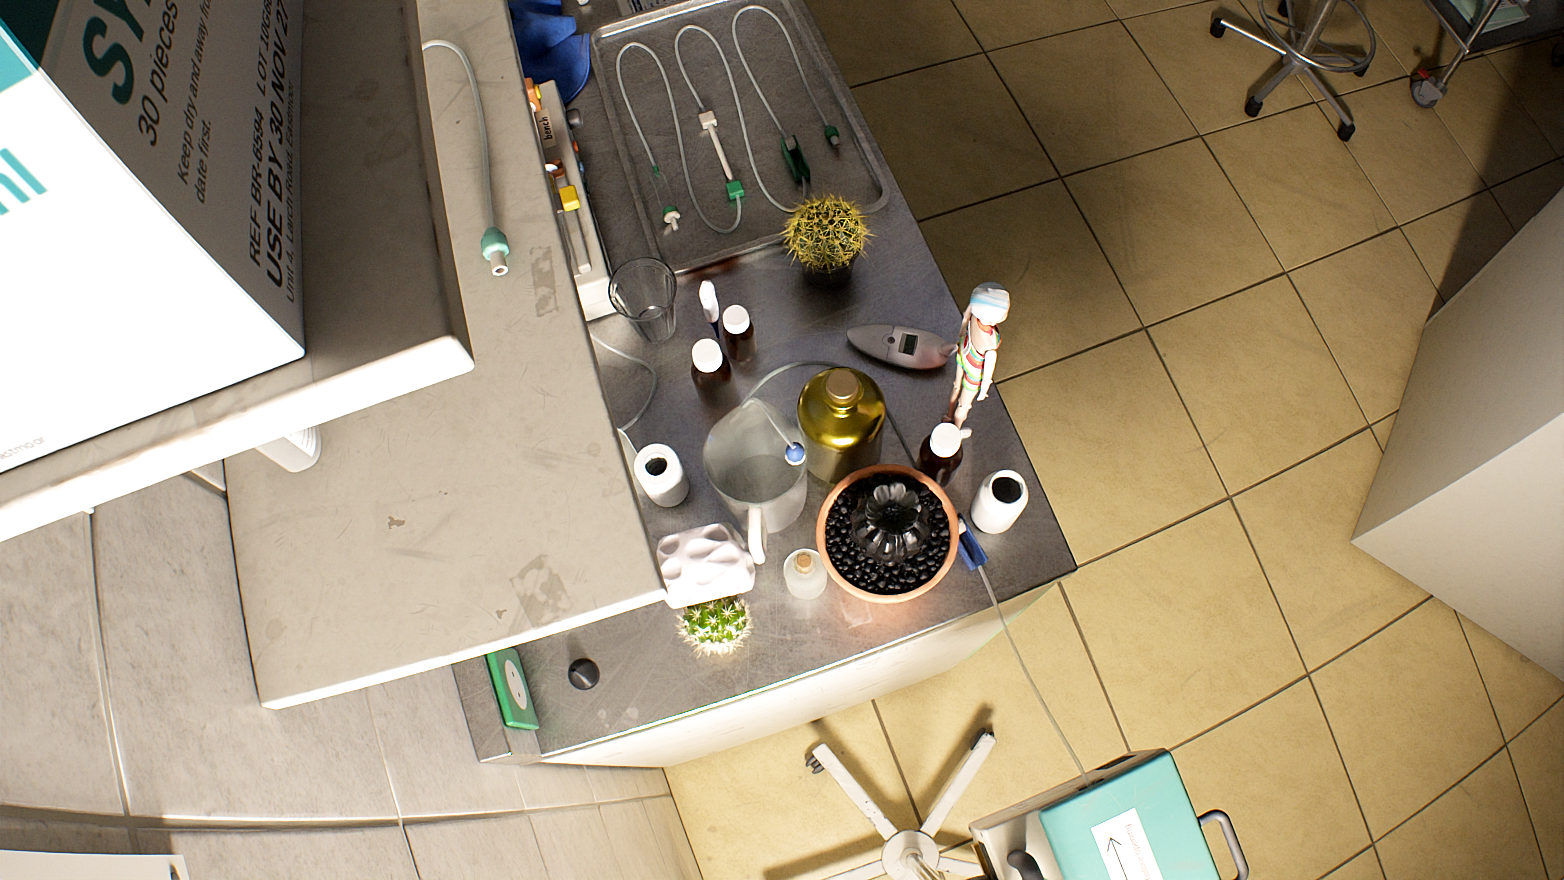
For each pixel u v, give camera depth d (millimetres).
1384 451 1877
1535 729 1568
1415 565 1692
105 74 131
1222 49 2393
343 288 215
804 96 1190
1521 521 1353
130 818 294
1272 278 2086
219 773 379
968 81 2342
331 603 474
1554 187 2197
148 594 381
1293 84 2341
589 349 539
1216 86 2334
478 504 500
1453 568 1604
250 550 487
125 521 383
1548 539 1330
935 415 1005
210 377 198
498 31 651
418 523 495
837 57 2383
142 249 153
